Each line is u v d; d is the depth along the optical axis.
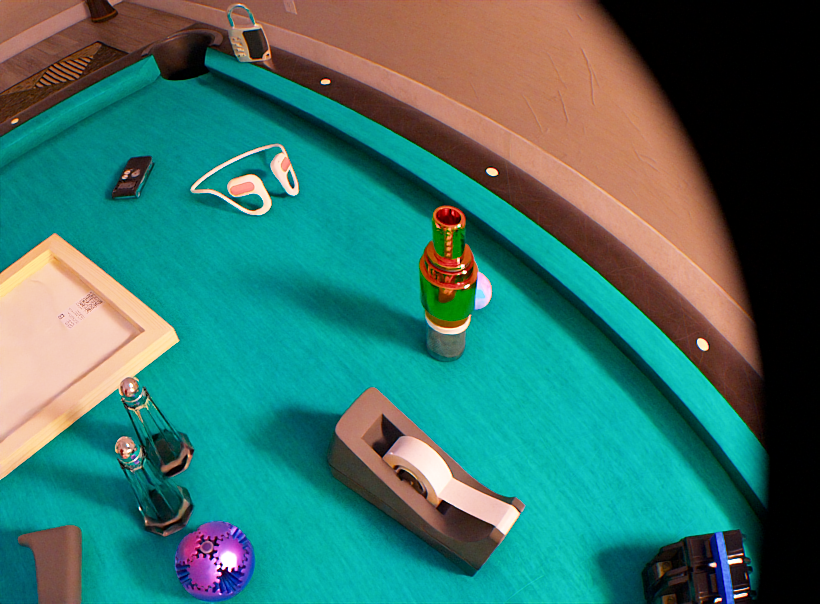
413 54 1.506
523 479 0.393
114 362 0.607
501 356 0.447
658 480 0.326
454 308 0.408
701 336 0.311
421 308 0.507
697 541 0.247
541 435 0.399
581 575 0.336
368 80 1.827
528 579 0.358
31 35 3.295
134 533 0.527
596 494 0.354
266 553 0.468
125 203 0.766
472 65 1.289
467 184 0.500
